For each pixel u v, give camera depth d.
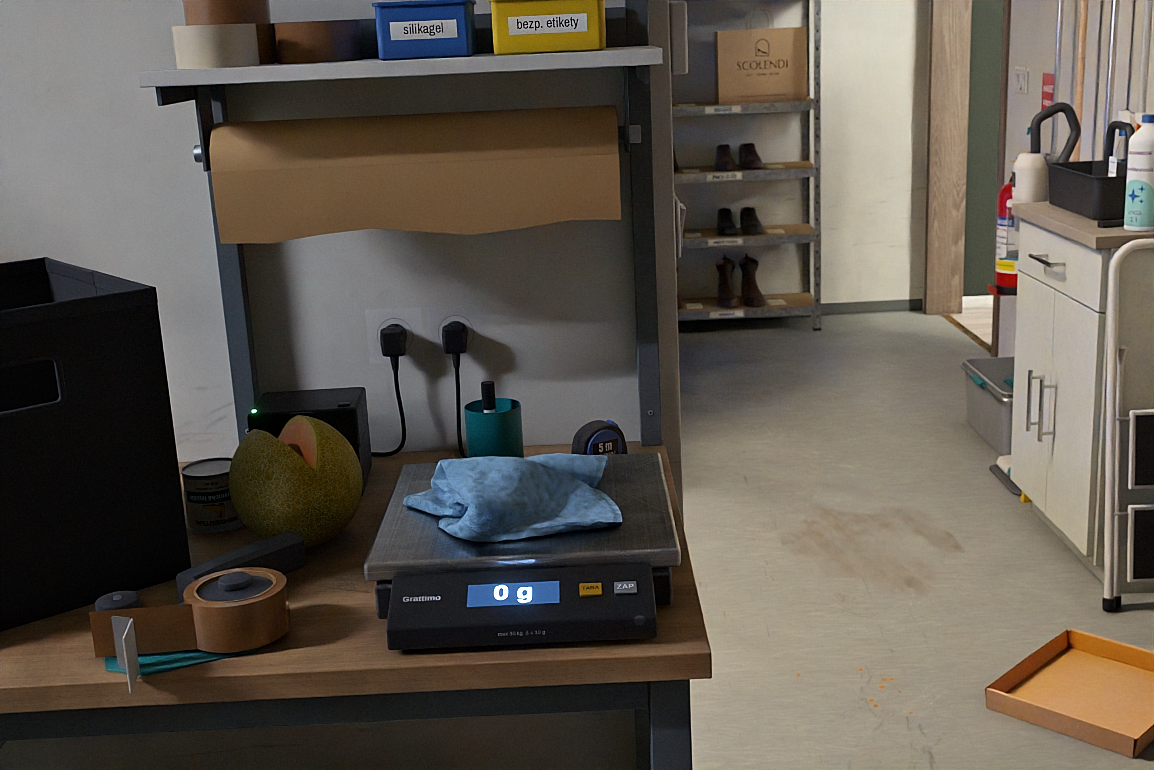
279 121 1.697
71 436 1.426
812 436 4.783
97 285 1.575
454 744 2.082
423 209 1.685
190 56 1.571
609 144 1.666
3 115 1.837
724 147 6.331
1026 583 3.486
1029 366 3.744
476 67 1.566
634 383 1.938
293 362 1.927
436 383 1.936
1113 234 3.186
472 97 1.835
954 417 4.928
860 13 6.353
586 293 1.905
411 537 1.429
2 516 1.395
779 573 3.617
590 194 1.681
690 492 4.272
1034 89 4.949
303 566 1.511
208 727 1.332
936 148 6.397
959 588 3.474
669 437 1.959
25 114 1.837
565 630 1.303
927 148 6.439
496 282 1.900
